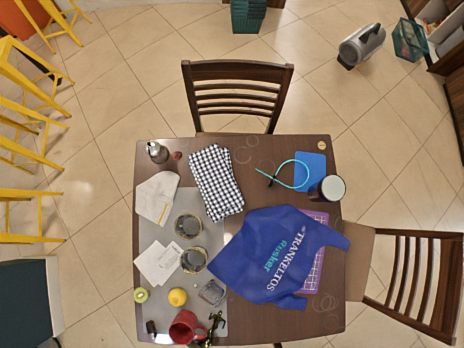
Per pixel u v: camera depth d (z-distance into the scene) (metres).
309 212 0.721
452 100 1.584
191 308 0.640
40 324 1.035
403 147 1.565
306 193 0.741
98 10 2.068
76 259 1.369
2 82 1.849
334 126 1.615
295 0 2.030
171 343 0.609
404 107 1.668
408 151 1.555
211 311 0.638
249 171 0.764
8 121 1.283
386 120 1.631
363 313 1.243
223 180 0.711
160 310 0.637
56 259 1.352
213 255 0.688
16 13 1.687
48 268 1.247
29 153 1.203
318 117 1.635
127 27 1.949
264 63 0.713
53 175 1.541
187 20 1.941
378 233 0.952
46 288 1.185
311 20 1.939
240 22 1.722
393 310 0.704
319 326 0.616
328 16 1.965
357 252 0.945
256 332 0.619
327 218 0.714
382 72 1.769
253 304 0.646
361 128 1.611
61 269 1.345
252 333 0.618
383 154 1.551
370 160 1.540
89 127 1.647
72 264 1.358
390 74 1.765
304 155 0.774
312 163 0.766
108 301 1.293
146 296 0.616
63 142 1.616
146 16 1.984
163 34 1.894
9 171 1.556
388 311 0.718
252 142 0.791
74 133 1.635
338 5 2.027
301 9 1.986
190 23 1.930
